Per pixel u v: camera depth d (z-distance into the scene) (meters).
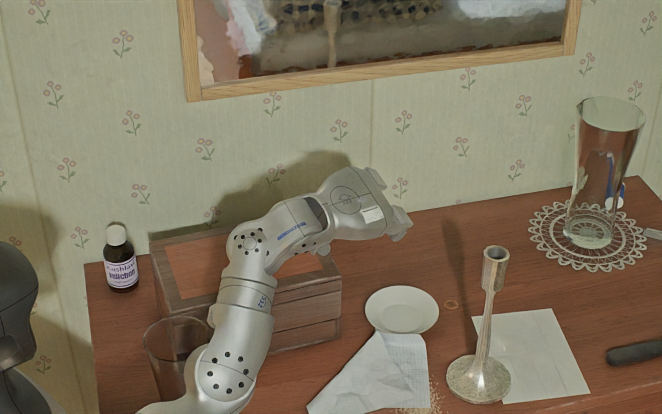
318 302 1.346
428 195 1.651
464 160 1.627
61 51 1.326
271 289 1.024
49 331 1.606
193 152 1.479
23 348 0.929
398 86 1.507
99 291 1.484
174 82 1.401
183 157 1.479
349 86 1.484
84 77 1.358
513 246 1.577
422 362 1.361
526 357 1.369
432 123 1.565
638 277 1.512
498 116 1.592
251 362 0.992
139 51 1.358
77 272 1.551
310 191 1.580
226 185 1.530
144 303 1.462
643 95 1.649
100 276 1.513
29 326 0.921
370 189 1.100
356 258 1.552
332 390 1.302
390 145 1.569
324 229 1.071
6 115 1.359
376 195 1.099
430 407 1.290
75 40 1.322
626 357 1.343
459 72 1.522
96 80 1.366
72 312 1.595
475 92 1.552
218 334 0.989
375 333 1.389
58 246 1.512
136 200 1.502
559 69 1.569
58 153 1.417
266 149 1.511
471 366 1.311
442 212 1.653
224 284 1.018
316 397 1.295
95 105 1.388
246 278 1.009
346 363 1.361
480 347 1.284
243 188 1.542
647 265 1.536
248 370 0.990
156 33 1.349
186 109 1.432
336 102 1.495
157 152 1.462
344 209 1.066
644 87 1.639
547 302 1.465
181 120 1.441
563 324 1.425
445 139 1.591
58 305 1.579
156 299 1.451
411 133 1.566
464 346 1.388
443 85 1.528
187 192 1.518
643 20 1.556
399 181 1.617
